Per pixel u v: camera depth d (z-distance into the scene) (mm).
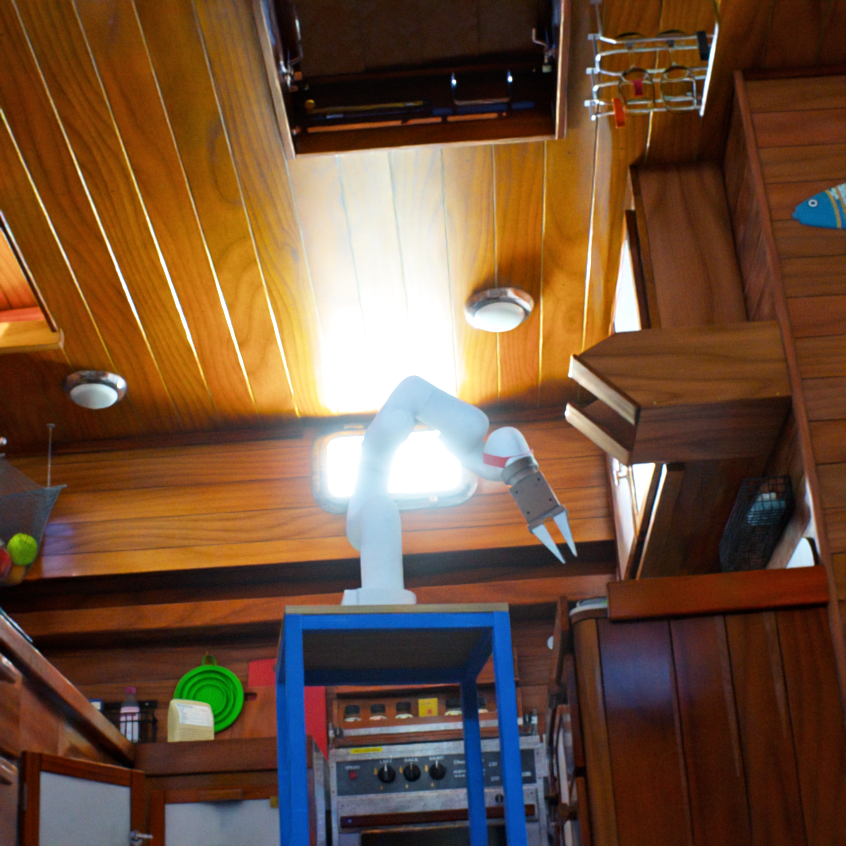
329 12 3087
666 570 3787
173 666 4365
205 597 4441
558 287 3881
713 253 3338
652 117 3300
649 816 2561
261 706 4262
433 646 2905
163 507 4392
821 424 2835
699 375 2896
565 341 4115
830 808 2544
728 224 3366
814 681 2638
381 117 3364
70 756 3190
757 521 2980
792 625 2682
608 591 2705
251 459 4437
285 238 3636
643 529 3610
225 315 3920
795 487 2918
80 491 4428
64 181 3395
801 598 2676
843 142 3089
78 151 3304
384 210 3557
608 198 3555
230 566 4310
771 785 2568
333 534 4327
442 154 3384
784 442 2988
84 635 4295
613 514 4228
